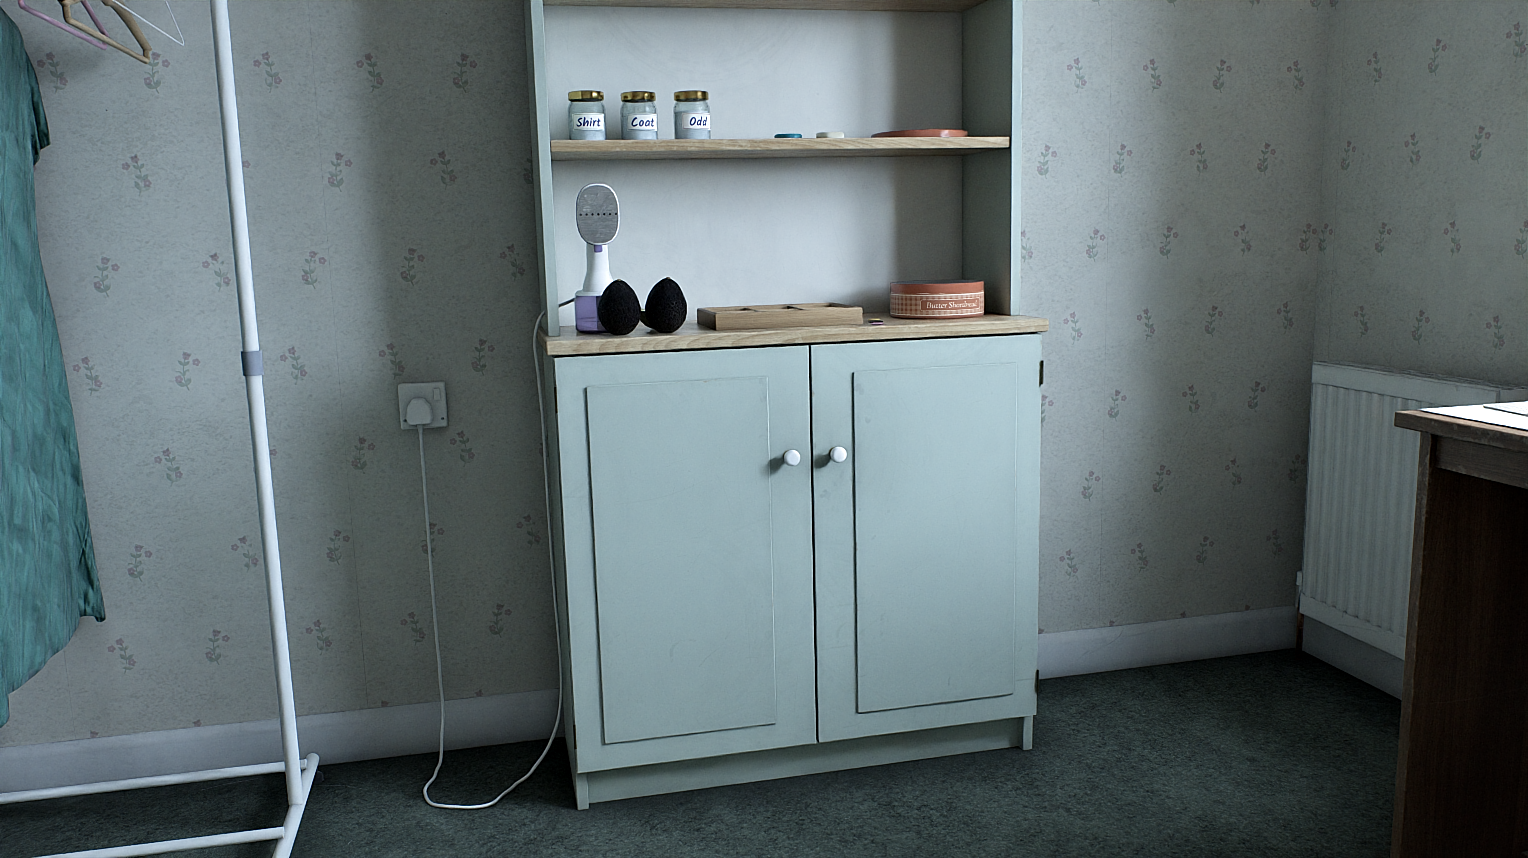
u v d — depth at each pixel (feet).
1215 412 8.686
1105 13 8.005
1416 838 5.623
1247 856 6.139
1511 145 6.973
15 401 5.975
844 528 6.880
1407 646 5.493
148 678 7.238
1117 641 8.736
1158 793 6.851
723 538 6.705
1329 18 8.398
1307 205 8.597
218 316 7.011
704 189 7.452
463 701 7.697
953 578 7.079
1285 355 8.750
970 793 6.920
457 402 7.412
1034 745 7.536
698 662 6.787
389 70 7.018
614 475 6.503
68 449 6.722
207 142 6.850
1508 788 5.710
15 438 5.959
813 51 7.475
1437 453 5.287
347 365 7.225
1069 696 8.303
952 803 6.806
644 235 7.410
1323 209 8.593
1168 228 8.365
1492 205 7.136
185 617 7.233
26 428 6.120
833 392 6.735
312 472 7.275
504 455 7.532
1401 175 7.836
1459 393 7.064
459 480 7.490
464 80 7.125
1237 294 8.576
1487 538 5.441
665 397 6.501
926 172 7.771
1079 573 8.631
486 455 7.505
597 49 7.169
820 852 6.307
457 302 7.318
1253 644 9.022
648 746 6.810
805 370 6.676
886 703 7.106
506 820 6.742
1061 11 7.931
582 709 6.683
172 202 6.856
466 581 7.601
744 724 6.913
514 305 7.401
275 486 7.237
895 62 7.608
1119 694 8.313
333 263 7.114
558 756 7.561
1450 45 7.364
